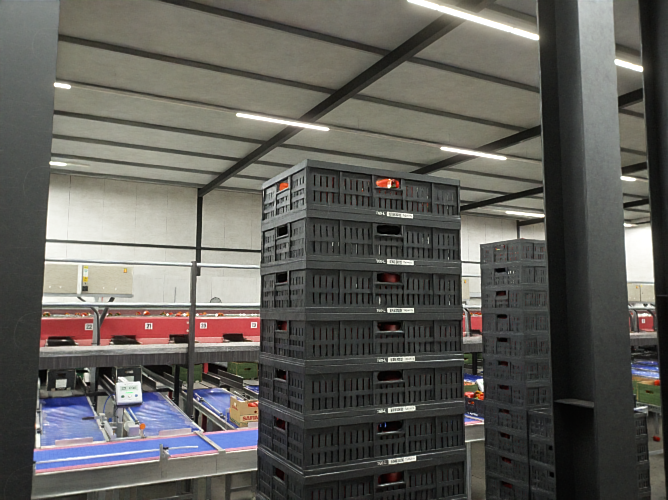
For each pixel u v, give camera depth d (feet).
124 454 13.193
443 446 6.245
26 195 8.175
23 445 7.868
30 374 7.987
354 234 5.987
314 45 29.366
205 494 19.397
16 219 8.088
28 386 7.962
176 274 61.909
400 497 5.938
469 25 27.252
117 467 12.390
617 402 9.383
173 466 12.925
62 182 57.560
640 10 16.802
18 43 8.313
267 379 6.470
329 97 35.426
